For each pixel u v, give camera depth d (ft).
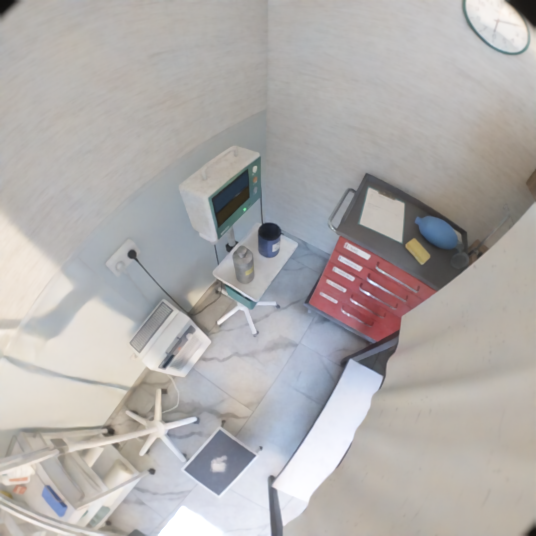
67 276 2.058
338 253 3.286
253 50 2.375
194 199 2.005
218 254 5.259
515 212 2.012
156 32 1.210
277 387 4.762
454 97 1.632
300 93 3.066
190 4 1.136
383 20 1.300
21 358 1.631
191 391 4.684
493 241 2.685
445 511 0.396
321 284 4.230
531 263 0.691
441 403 1.035
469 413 0.743
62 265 1.934
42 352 1.962
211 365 5.000
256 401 4.607
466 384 0.884
